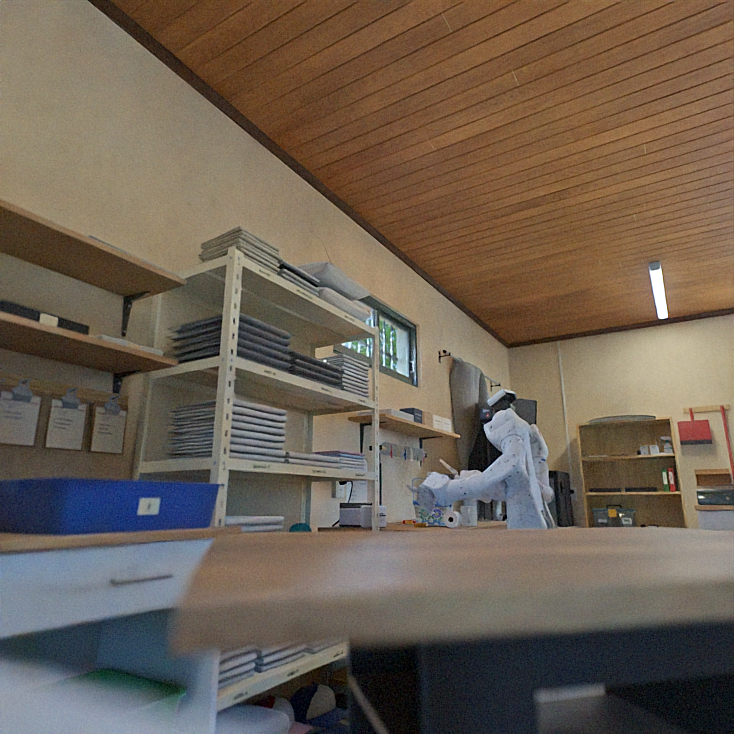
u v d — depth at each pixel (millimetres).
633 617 393
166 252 1923
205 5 1849
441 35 1968
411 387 3551
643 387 4979
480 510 4188
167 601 1155
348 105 2314
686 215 3199
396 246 3584
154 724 142
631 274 4024
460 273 4005
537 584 388
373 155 2646
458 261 3806
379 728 674
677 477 4666
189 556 1220
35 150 1556
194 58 2069
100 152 1742
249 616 326
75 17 1729
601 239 3490
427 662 537
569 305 4654
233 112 2322
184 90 2107
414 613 352
